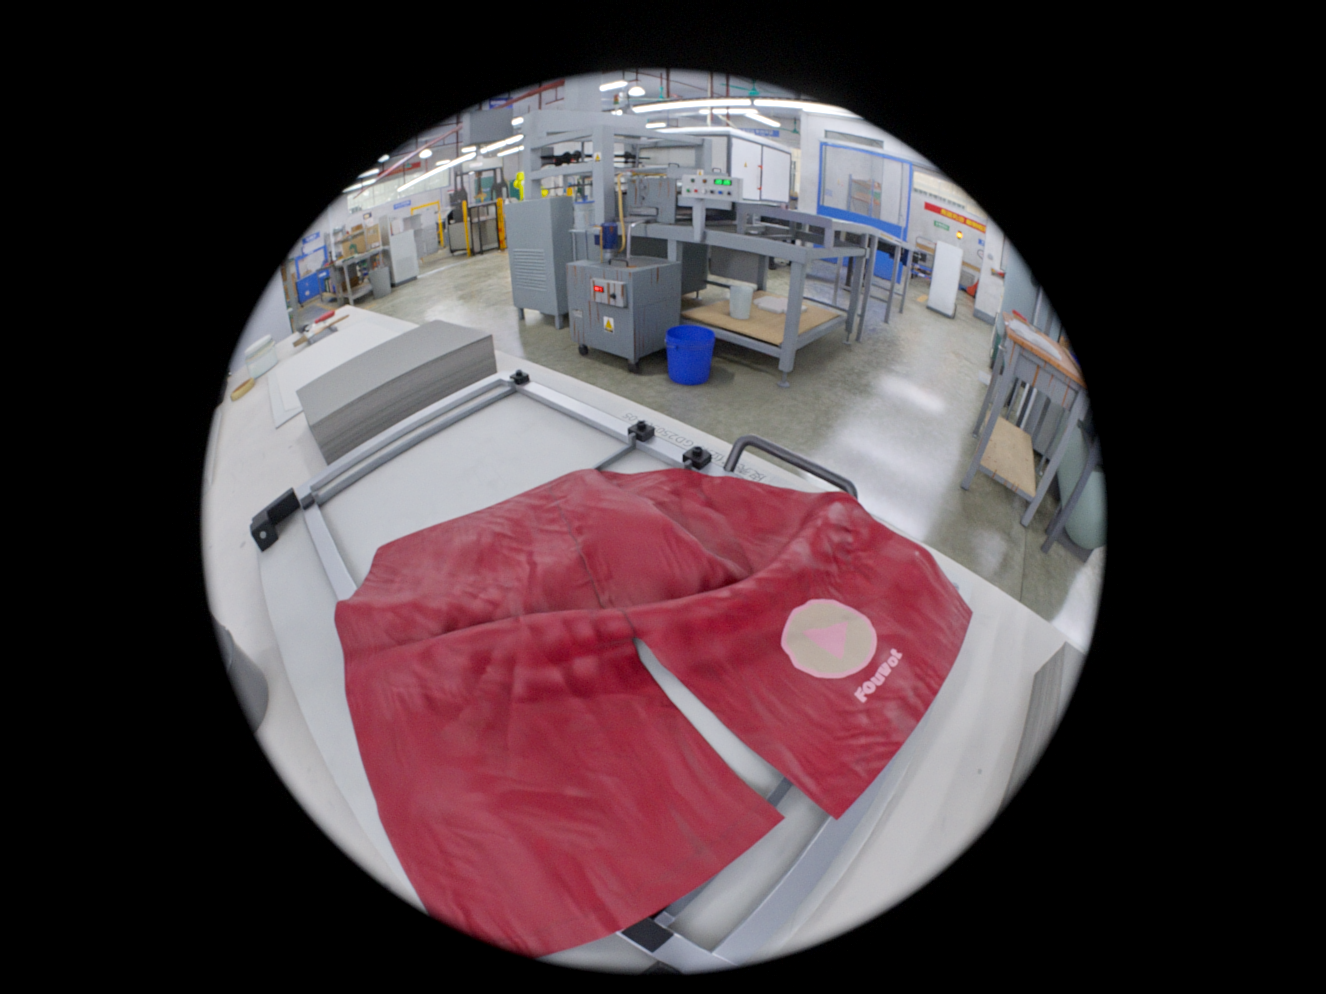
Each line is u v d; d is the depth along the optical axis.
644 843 0.199
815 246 6.053
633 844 0.198
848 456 1.849
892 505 1.614
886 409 2.205
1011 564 1.365
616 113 2.556
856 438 1.962
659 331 2.334
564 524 0.370
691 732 0.253
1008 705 0.249
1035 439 1.778
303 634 0.285
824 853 0.180
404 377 0.525
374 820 0.188
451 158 8.921
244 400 0.750
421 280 5.433
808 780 0.216
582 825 0.203
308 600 0.312
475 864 0.178
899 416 2.158
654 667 0.289
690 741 0.248
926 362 2.871
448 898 0.158
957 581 0.335
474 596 0.307
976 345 3.586
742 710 0.263
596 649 0.284
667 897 0.167
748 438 0.412
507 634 0.265
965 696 0.264
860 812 0.196
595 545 0.353
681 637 0.283
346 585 0.314
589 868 0.179
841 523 0.343
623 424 0.485
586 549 0.351
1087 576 1.274
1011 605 0.323
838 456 1.846
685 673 0.282
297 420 0.600
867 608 0.312
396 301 4.509
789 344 2.131
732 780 0.228
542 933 0.150
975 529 1.514
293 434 0.563
